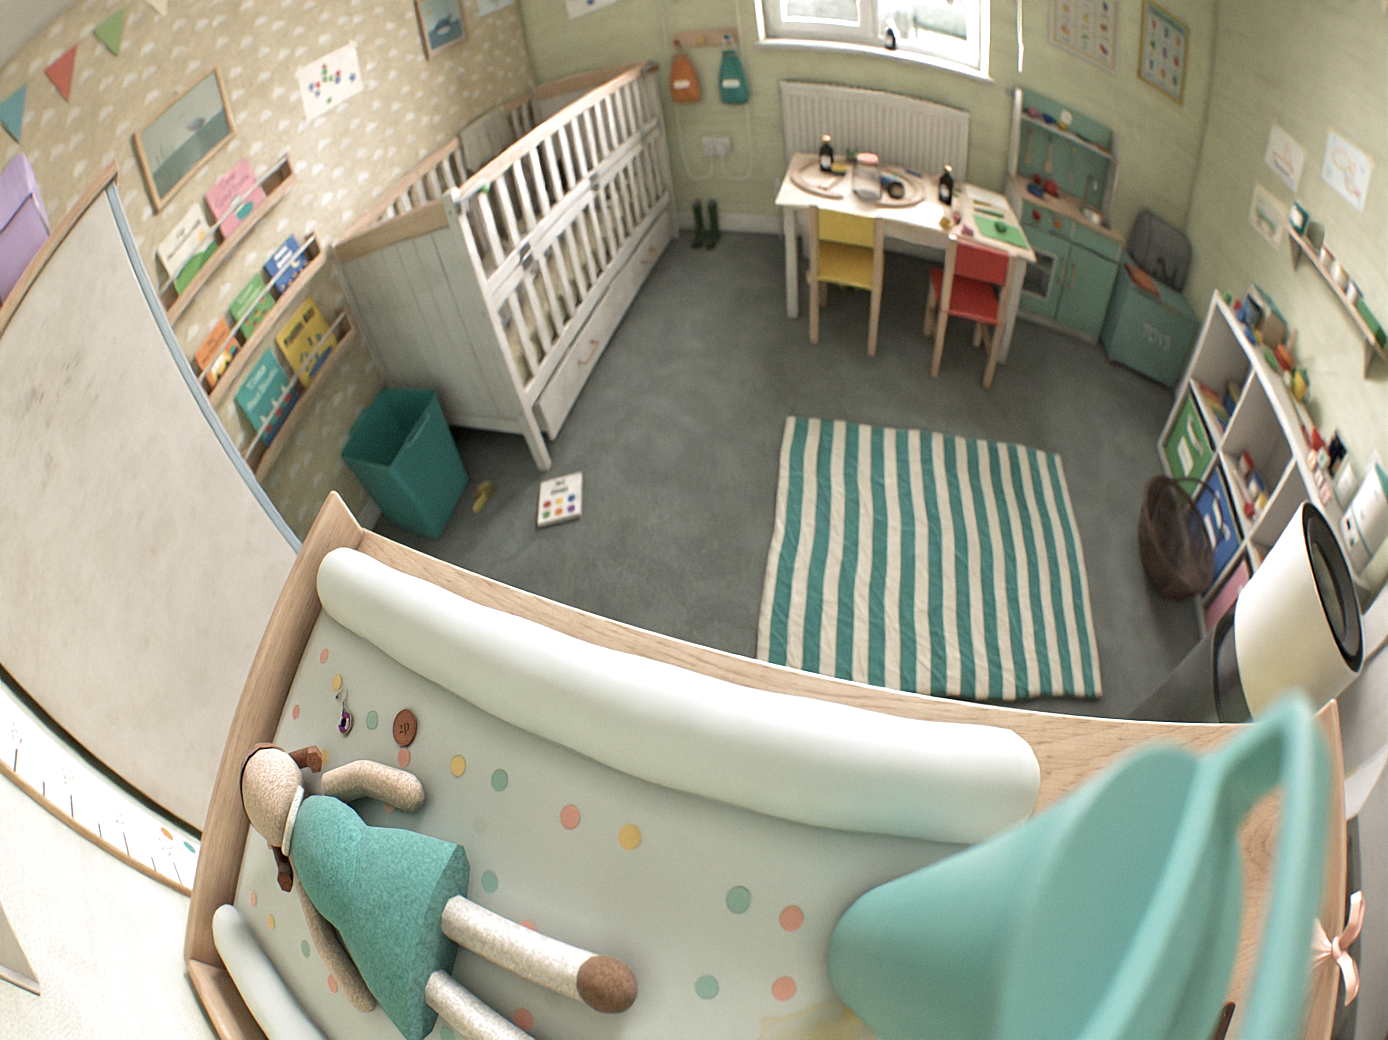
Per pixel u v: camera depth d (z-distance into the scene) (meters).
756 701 0.280
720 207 2.476
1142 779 0.051
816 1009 0.201
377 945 0.190
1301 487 0.500
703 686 0.288
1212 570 0.910
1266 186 0.498
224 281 0.847
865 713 0.271
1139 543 1.152
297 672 0.358
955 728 0.253
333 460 1.515
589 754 0.291
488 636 0.315
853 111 1.784
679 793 0.284
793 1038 0.192
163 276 0.585
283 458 1.264
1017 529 1.374
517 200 2.292
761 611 1.368
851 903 0.233
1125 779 0.053
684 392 1.877
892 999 0.090
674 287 2.289
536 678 0.298
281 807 0.232
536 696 0.294
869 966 0.122
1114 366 1.729
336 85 1.008
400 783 0.271
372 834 0.241
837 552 1.434
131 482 0.275
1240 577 0.790
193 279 0.672
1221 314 0.881
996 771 0.226
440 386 1.628
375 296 1.383
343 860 0.217
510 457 1.834
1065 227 1.519
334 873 0.209
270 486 1.217
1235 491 0.844
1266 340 0.686
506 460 1.829
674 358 1.994
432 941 0.207
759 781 0.256
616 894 0.253
